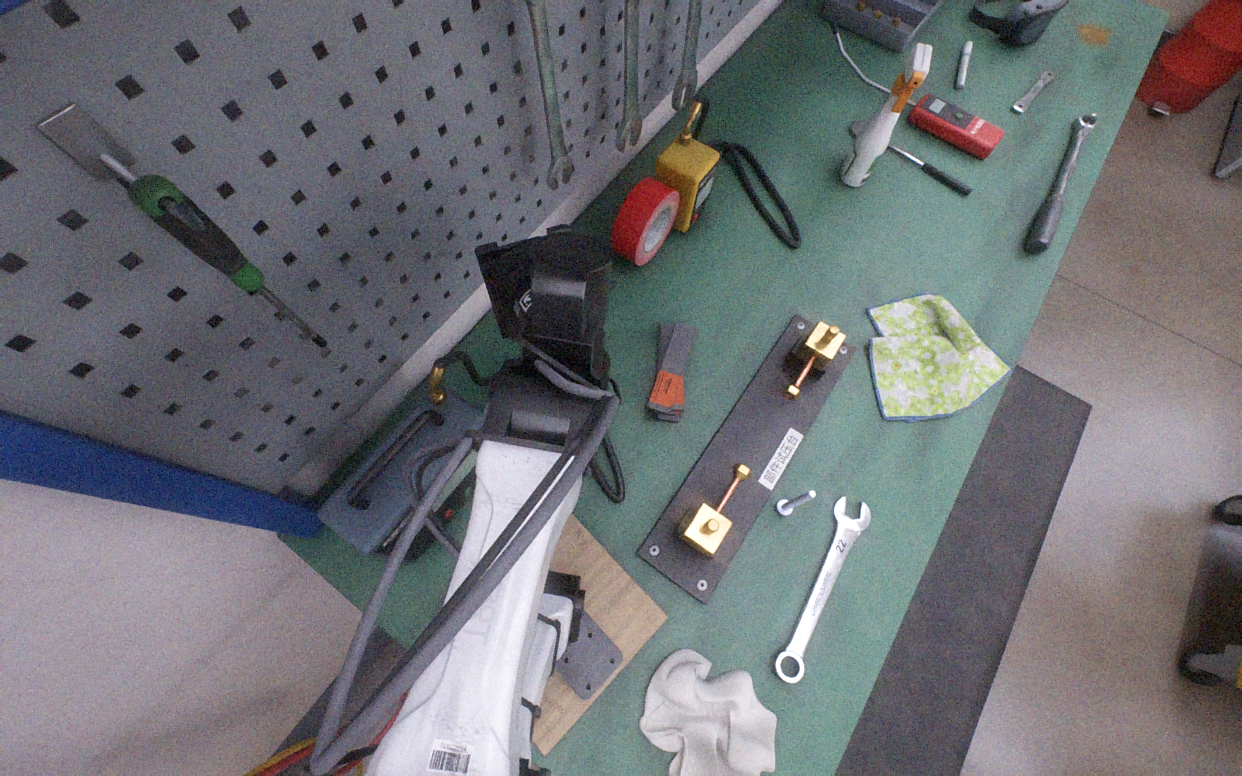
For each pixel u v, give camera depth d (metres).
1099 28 1.117
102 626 0.516
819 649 0.630
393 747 0.222
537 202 0.716
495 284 0.423
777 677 0.617
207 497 0.474
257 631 0.771
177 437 0.424
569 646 0.608
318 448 0.588
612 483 0.705
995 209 0.911
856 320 0.815
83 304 0.347
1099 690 1.328
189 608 0.612
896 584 0.661
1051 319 1.766
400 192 0.477
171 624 0.601
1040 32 1.077
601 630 0.615
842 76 1.039
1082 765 1.263
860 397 0.763
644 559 0.658
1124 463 1.569
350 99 0.424
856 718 0.602
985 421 0.752
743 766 0.552
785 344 0.784
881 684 1.318
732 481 0.644
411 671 0.191
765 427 0.731
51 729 0.536
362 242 0.472
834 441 0.735
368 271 0.499
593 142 0.720
